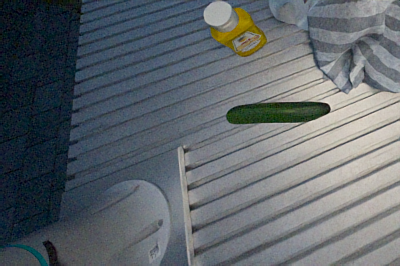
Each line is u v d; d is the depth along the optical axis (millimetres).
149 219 254
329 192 297
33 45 1360
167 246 262
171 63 379
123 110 354
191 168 318
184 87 367
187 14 412
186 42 388
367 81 333
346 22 241
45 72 1286
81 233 201
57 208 1012
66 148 1115
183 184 292
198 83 370
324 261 264
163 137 325
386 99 341
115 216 232
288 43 384
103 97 351
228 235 286
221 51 380
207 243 274
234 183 299
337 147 316
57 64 1306
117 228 225
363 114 344
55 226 201
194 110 340
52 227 199
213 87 354
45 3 1490
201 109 349
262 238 274
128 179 293
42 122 1170
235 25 261
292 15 370
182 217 275
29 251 171
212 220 292
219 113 337
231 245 272
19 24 1425
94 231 209
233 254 269
